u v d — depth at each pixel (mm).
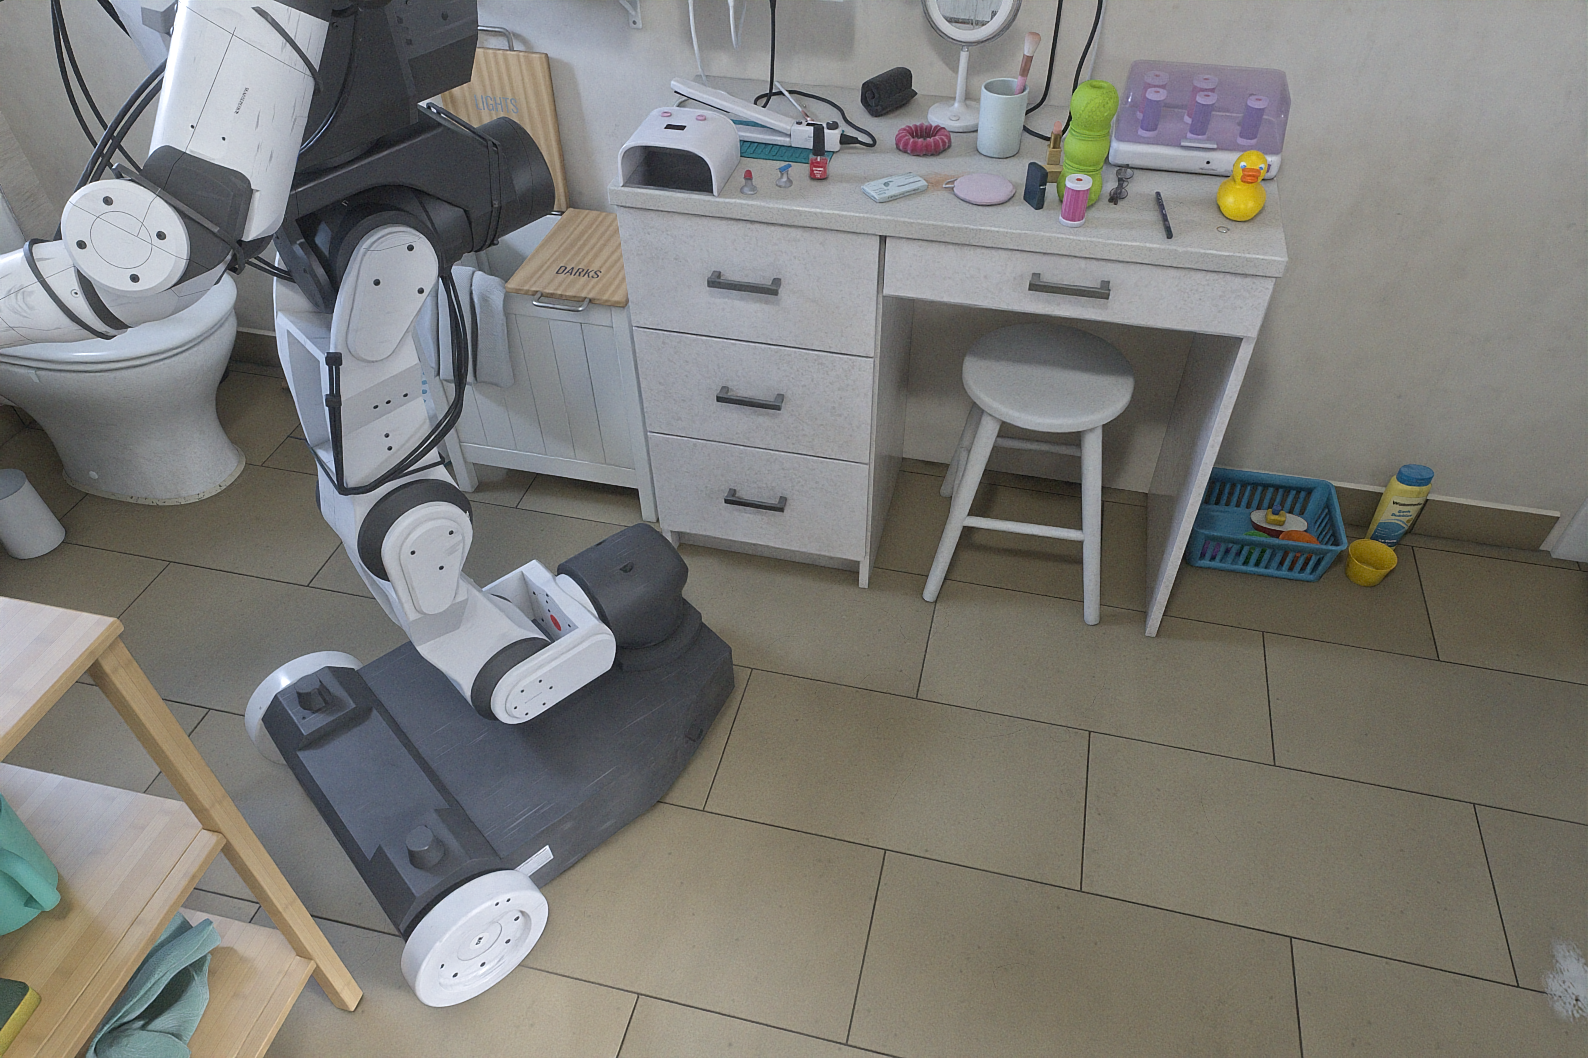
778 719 1877
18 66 2234
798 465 1894
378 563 1284
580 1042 1490
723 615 2052
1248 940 1588
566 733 1654
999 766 1804
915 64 1801
